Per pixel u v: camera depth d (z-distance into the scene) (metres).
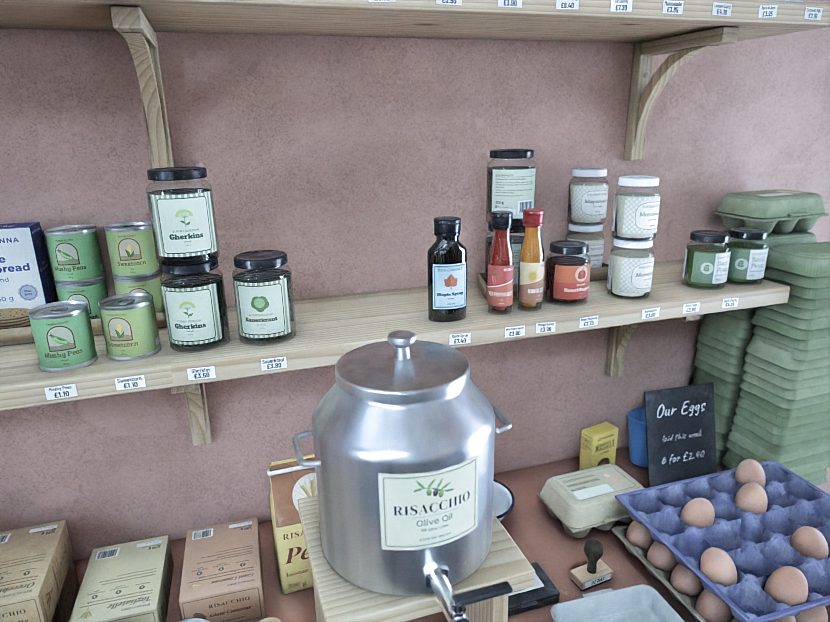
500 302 0.814
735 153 1.095
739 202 1.029
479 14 0.678
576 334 1.101
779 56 1.064
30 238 0.730
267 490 0.997
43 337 0.646
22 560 0.760
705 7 0.747
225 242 0.862
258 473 0.983
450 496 0.536
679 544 0.824
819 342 0.960
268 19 0.683
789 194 1.023
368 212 0.914
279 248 0.888
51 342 0.648
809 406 1.004
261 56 0.807
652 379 1.190
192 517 0.969
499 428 0.605
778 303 0.934
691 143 1.059
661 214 1.083
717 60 1.027
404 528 0.534
